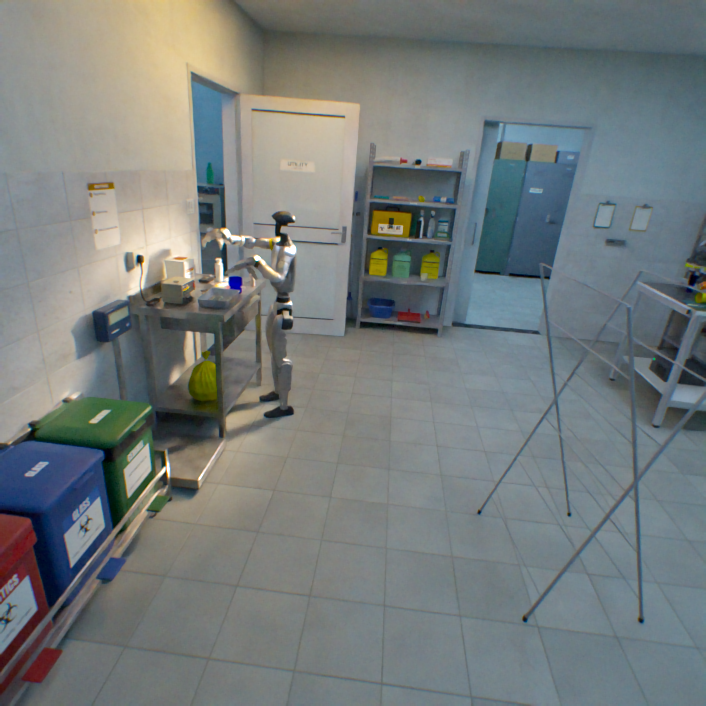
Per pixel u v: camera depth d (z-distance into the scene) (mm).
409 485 2533
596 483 2668
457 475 2647
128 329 2336
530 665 1646
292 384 3572
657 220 4572
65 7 1828
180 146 2897
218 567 1942
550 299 4966
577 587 1976
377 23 3819
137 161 2439
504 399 3587
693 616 1882
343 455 2750
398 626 1750
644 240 4654
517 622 1801
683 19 3209
